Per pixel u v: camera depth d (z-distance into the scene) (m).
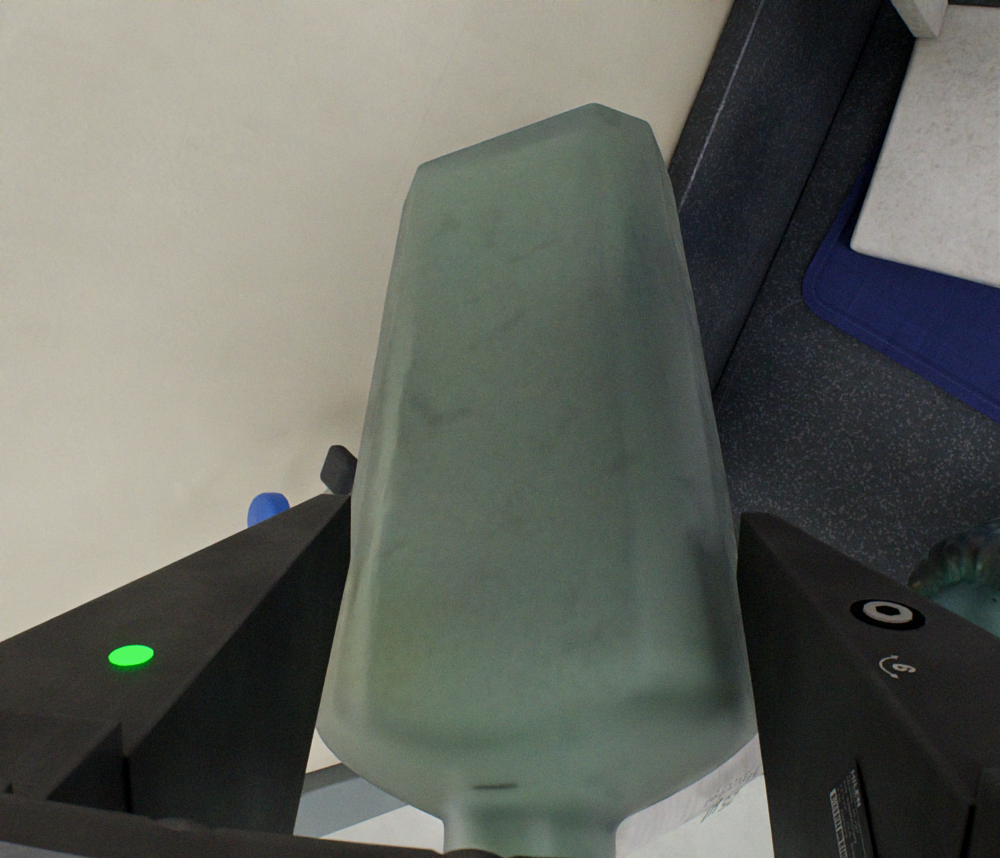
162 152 0.232
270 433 0.302
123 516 0.276
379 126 0.274
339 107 0.262
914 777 0.063
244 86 0.239
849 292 0.403
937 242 0.354
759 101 0.372
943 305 0.369
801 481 0.418
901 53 0.393
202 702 0.072
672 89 0.358
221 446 0.290
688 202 0.371
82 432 0.254
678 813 0.175
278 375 0.293
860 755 0.074
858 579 0.098
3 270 0.218
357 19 0.252
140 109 0.223
